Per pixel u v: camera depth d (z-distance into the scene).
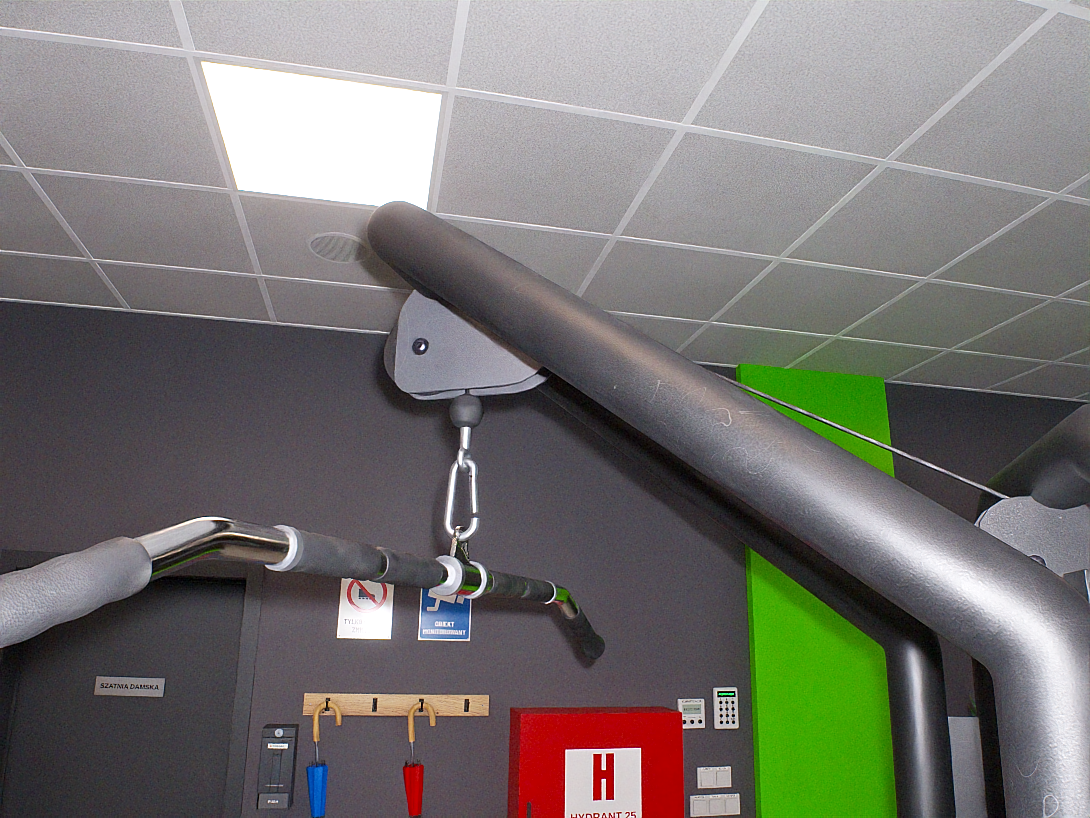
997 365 3.625
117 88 1.815
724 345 3.445
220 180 2.210
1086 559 0.675
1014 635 0.416
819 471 0.500
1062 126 1.884
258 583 2.974
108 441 3.001
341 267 2.754
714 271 2.737
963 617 0.435
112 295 3.007
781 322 3.176
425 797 2.905
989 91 1.773
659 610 3.309
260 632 2.938
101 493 2.944
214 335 3.209
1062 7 1.507
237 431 3.124
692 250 2.589
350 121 1.939
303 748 2.859
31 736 2.795
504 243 2.566
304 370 3.254
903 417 3.857
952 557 0.443
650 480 3.463
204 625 3.041
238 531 0.509
